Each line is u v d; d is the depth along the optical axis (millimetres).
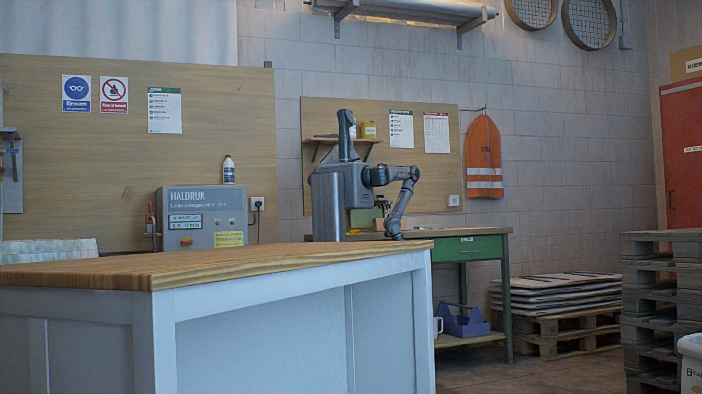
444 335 4086
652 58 5387
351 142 3541
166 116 3557
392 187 4318
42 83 3302
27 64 3276
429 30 4532
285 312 1817
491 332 4121
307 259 1351
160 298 979
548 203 4891
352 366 2115
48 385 1094
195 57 3755
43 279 1081
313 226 3162
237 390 1604
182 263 1209
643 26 5448
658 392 3105
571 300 4228
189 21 3759
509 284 4007
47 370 1094
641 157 5336
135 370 981
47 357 1096
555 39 5021
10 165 3208
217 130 3673
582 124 5079
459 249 3865
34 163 3267
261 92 3793
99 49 3545
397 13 4241
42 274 1082
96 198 3385
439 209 4460
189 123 3610
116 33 3591
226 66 3714
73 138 3352
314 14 4175
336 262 1463
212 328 1533
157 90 3544
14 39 3355
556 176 4938
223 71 3705
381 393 2066
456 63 4611
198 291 1067
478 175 4514
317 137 4008
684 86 4545
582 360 3992
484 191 4531
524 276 4512
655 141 5383
